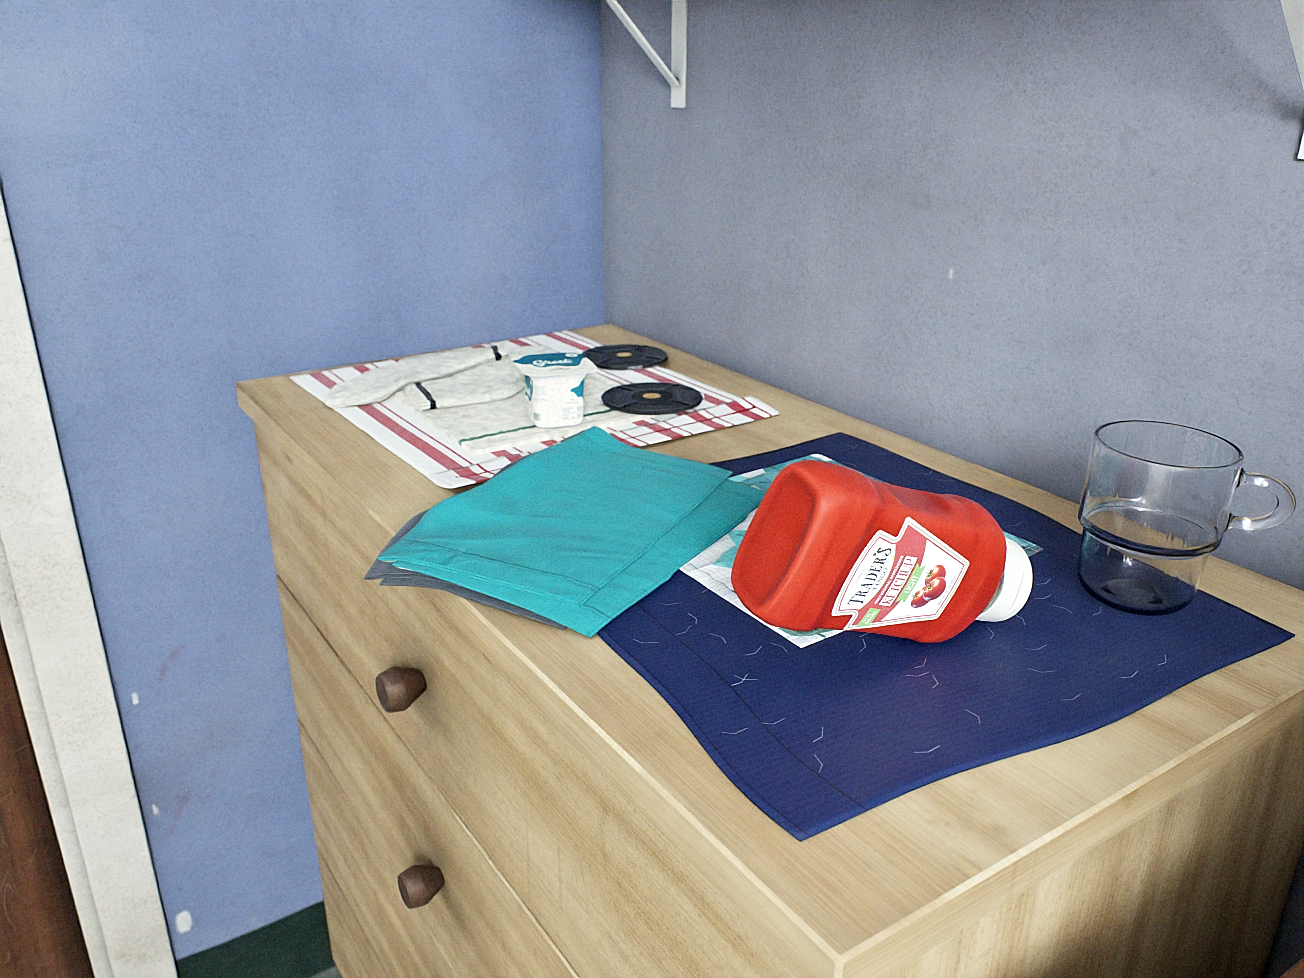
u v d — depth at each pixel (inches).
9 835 43.77
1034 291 30.29
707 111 40.78
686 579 25.49
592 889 22.60
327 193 41.50
